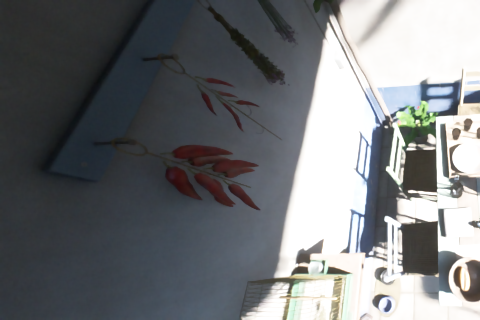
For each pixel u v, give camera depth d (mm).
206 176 555
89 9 433
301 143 1070
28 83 367
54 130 390
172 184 512
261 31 849
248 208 771
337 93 1455
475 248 1324
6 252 344
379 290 1972
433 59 1696
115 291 456
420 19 1407
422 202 2212
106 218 447
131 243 481
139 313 491
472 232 1342
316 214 1179
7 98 348
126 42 472
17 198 354
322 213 1237
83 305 416
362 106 1907
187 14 583
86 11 429
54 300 385
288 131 982
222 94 628
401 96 2096
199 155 544
